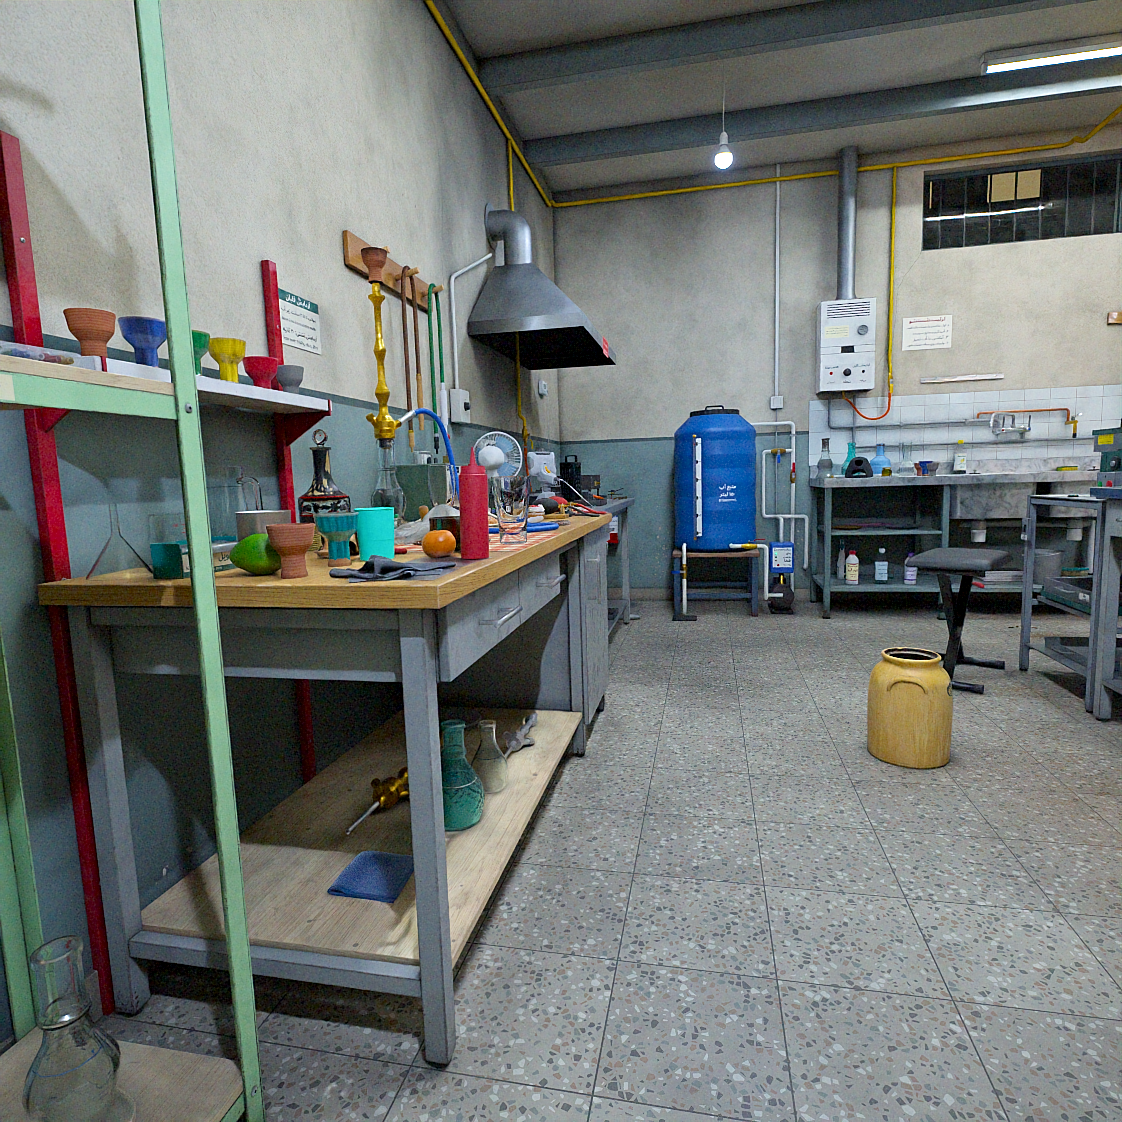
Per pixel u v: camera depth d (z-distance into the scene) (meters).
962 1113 1.002
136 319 1.215
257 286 1.699
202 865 1.435
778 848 1.720
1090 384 4.399
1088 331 4.364
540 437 4.569
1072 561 4.546
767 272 4.718
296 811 1.659
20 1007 1.070
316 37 1.964
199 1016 1.233
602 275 4.953
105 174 1.271
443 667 1.064
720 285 4.793
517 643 2.348
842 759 2.233
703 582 5.007
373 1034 1.180
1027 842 1.710
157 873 1.381
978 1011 1.188
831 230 4.602
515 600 1.428
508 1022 1.197
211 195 1.543
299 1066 1.120
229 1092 0.962
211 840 1.532
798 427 4.802
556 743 2.031
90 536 1.236
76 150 1.213
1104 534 2.483
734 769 2.184
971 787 2.011
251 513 1.298
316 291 1.956
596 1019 1.197
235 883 0.961
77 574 1.210
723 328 4.824
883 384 4.653
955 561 2.844
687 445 4.483
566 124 4.005
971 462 4.589
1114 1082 1.044
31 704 1.127
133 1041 1.182
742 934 1.405
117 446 1.294
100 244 1.260
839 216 4.479
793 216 4.640
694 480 4.467
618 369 5.012
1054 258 4.354
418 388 2.490
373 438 2.285
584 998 1.246
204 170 1.522
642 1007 1.221
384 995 1.269
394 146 2.451
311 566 1.237
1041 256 4.367
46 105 1.158
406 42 2.555
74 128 1.209
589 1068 1.098
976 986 1.245
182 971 1.349
